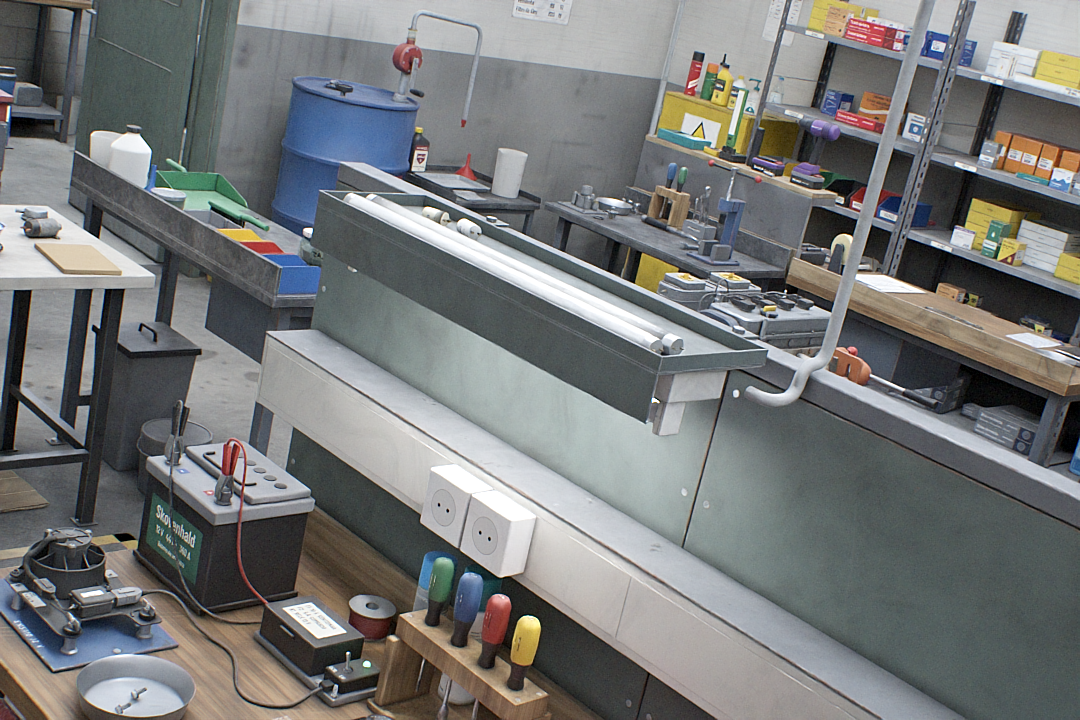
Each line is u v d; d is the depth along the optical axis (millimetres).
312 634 2051
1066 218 6798
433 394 2195
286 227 6547
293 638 2056
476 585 1902
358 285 2315
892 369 5187
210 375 5647
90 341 5720
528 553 1915
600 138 8375
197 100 6700
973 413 6979
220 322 4082
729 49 8165
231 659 2055
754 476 1766
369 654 2152
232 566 2157
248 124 6764
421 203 2134
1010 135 6670
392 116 6413
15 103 8937
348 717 1978
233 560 2155
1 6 9017
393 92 6825
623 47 8236
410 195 2115
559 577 1875
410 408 2133
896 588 1630
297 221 6495
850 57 7599
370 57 7092
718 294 4023
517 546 1893
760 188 5533
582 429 1972
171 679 1943
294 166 6476
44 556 2075
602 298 1839
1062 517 1485
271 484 2198
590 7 7955
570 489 1964
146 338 4610
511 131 7890
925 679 1609
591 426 1960
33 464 4049
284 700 1984
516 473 1977
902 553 1622
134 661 1945
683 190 5806
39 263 3906
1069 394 4662
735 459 1786
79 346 4647
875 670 1639
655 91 8545
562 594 1873
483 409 2115
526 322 1720
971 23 7095
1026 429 6593
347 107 6326
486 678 1869
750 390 1678
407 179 7007
